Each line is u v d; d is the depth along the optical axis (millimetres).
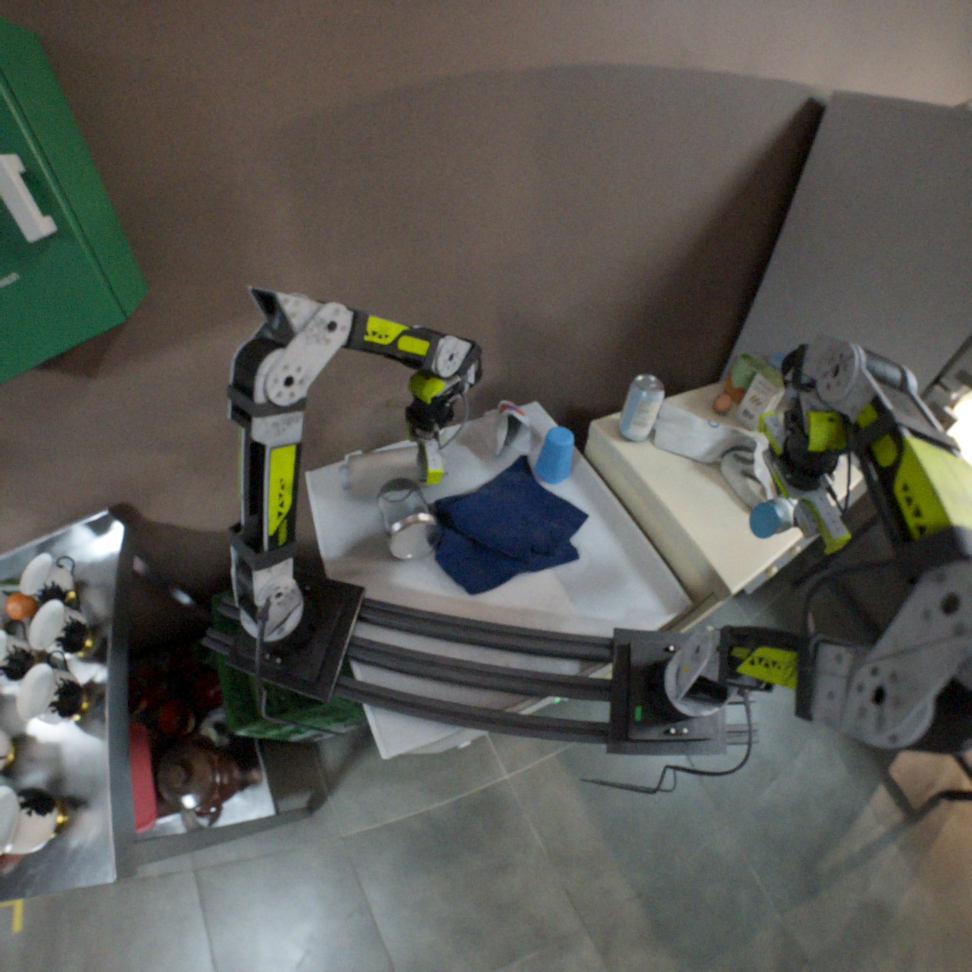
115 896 643
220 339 548
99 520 611
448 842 921
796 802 875
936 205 415
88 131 244
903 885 597
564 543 643
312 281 555
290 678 476
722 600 530
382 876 836
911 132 390
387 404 817
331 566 634
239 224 432
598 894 788
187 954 584
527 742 1139
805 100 519
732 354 1156
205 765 708
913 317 555
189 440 649
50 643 399
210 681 1015
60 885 244
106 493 617
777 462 338
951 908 504
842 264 672
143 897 664
